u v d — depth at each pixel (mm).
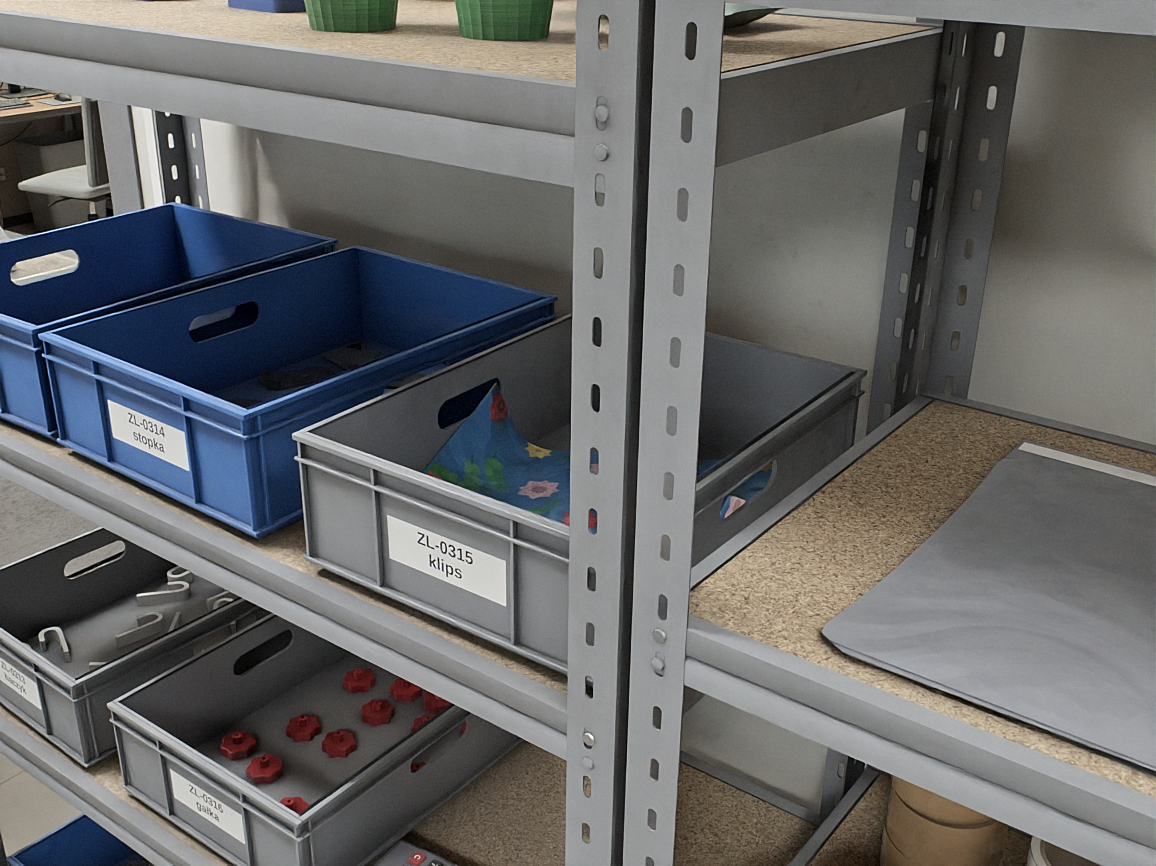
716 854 1247
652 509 704
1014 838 1132
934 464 931
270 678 1437
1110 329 1017
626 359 680
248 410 956
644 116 632
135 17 936
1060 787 603
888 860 1067
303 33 856
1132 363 1015
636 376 692
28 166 6507
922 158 1002
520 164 681
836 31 913
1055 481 893
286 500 1016
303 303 1336
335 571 942
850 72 816
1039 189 1015
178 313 1211
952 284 1022
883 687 671
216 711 1380
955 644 699
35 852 1635
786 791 1399
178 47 825
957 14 514
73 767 1353
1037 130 1000
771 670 690
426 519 868
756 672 697
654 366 669
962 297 1084
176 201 1732
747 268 1207
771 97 738
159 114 1540
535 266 1371
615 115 632
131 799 1309
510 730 848
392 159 1451
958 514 844
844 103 821
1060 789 603
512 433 1131
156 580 1690
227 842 1215
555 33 876
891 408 1093
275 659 1435
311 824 1133
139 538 1072
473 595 865
